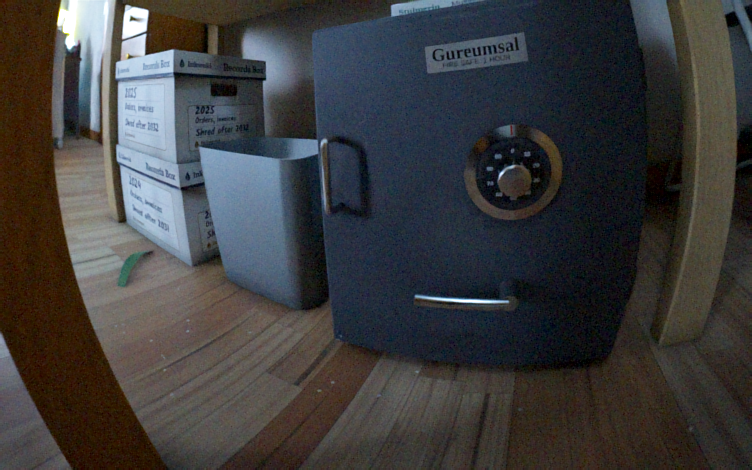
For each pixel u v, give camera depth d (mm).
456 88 306
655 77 560
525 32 281
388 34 353
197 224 567
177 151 578
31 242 94
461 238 270
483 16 305
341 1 1065
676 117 504
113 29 804
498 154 267
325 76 383
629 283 163
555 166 239
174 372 203
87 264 407
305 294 408
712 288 101
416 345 254
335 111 368
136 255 487
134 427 68
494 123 281
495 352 209
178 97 611
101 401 66
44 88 134
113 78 780
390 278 294
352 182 341
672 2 228
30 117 121
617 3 236
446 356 233
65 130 2362
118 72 771
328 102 375
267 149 696
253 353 279
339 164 353
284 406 181
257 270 446
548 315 198
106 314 277
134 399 131
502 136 270
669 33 551
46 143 127
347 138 354
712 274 109
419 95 324
